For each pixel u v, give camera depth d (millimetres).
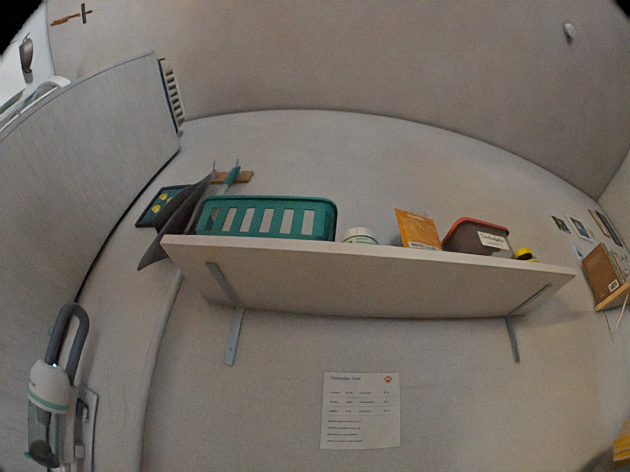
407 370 371
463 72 828
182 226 519
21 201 138
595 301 459
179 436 264
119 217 543
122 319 376
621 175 732
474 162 915
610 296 359
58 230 286
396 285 323
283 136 896
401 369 372
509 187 821
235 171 624
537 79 656
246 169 722
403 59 850
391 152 849
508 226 638
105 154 412
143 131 557
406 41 753
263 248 266
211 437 277
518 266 272
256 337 395
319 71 959
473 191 739
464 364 373
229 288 352
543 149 1058
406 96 1042
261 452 274
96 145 361
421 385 353
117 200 520
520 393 322
